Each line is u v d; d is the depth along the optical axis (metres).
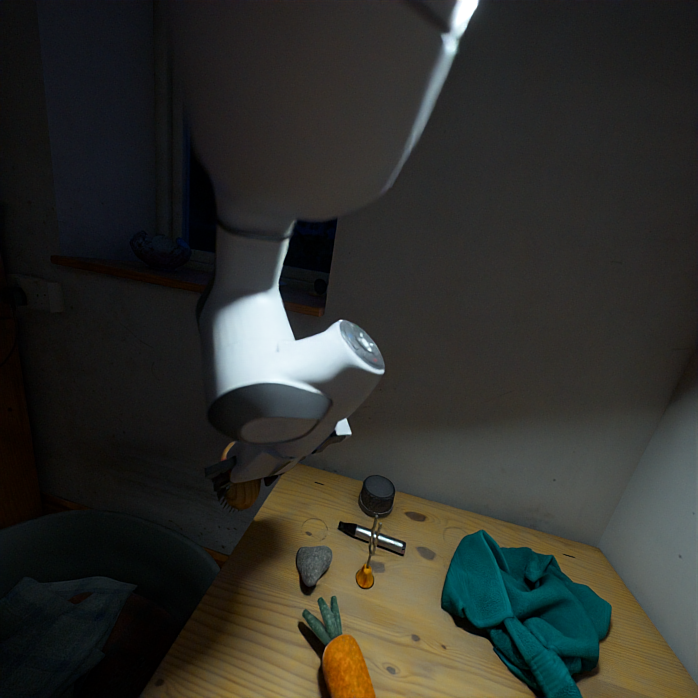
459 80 0.542
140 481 0.953
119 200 0.931
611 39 0.489
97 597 0.815
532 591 0.479
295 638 0.419
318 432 0.331
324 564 0.499
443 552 0.595
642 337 0.581
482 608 0.472
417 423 0.717
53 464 1.017
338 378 0.270
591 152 0.529
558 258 0.577
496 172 0.564
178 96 0.976
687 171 0.509
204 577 0.854
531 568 0.534
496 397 0.664
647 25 0.477
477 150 0.562
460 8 0.094
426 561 0.569
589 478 0.666
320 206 0.130
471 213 0.589
